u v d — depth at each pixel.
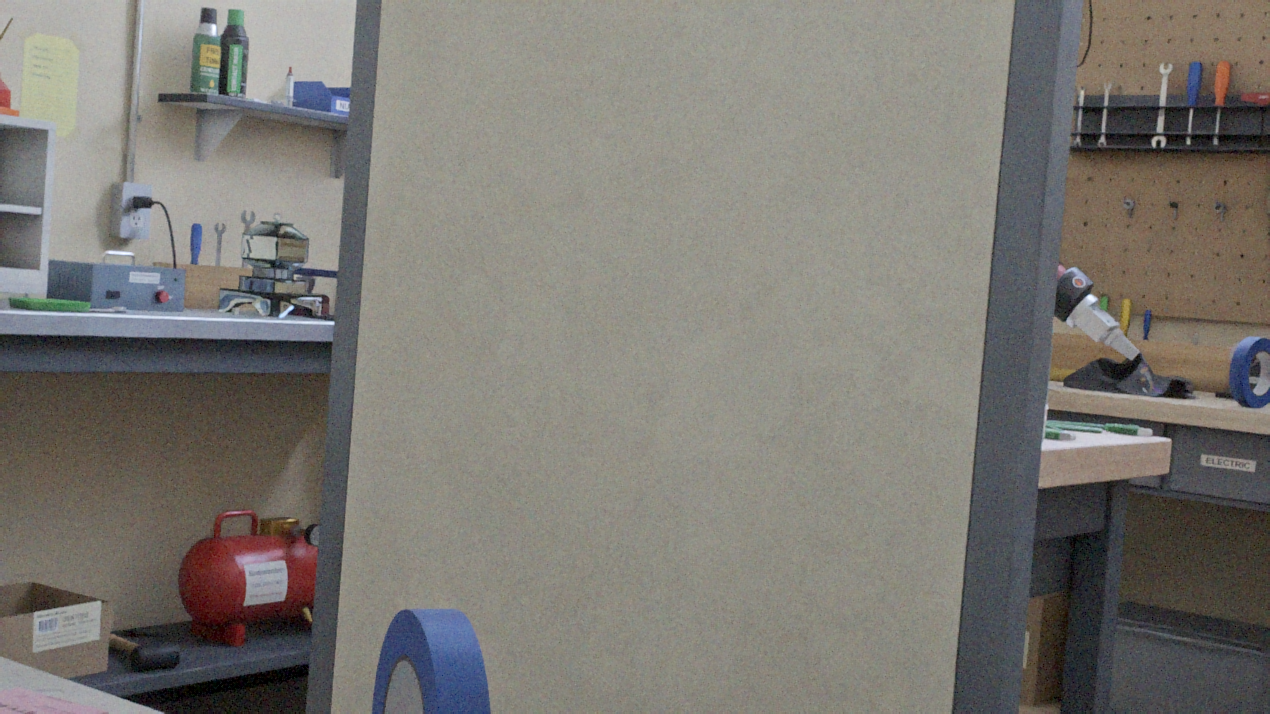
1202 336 3.721
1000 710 1.695
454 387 2.150
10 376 3.516
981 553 1.704
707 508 1.909
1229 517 3.681
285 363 3.529
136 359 3.243
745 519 1.878
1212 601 3.702
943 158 1.735
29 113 3.496
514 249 2.090
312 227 4.110
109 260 3.675
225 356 3.407
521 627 2.076
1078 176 3.875
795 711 1.835
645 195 1.968
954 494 1.723
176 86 3.769
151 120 3.726
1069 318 3.247
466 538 2.134
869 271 1.786
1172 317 3.762
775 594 1.853
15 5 3.452
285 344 3.525
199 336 3.300
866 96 1.791
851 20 1.803
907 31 1.762
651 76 1.964
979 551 1.706
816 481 1.822
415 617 0.794
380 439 2.230
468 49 2.141
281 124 4.008
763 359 1.866
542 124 2.065
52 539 3.628
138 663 3.350
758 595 1.866
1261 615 3.639
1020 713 3.392
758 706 1.865
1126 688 3.304
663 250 1.951
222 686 4.018
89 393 3.666
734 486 1.887
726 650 1.891
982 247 1.707
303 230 4.089
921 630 1.744
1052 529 1.956
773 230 1.860
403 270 2.207
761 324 1.868
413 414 2.193
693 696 1.918
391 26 2.226
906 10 1.763
